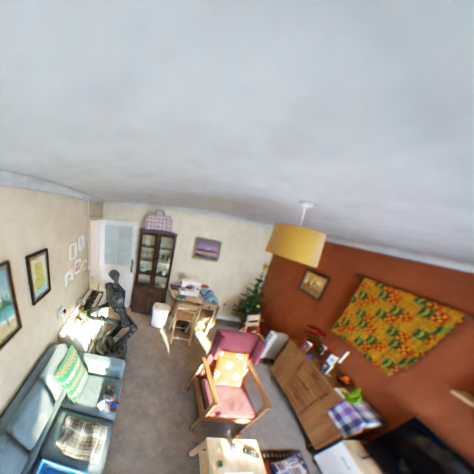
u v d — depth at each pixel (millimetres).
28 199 1174
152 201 2712
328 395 961
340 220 582
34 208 1275
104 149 598
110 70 177
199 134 357
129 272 3750
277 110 158
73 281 2452
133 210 3248
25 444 1127
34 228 1339
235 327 3358
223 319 3669
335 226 756
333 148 165
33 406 1251
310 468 834
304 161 268
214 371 1686
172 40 103
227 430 1524
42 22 88
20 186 1042
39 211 1351
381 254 658
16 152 573
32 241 1351
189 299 2960
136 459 1429
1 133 391
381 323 646
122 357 2516
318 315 1498
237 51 90
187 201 2028
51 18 85
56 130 422
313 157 231
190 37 93
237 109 202
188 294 3073
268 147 290
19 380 1439
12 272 1186
